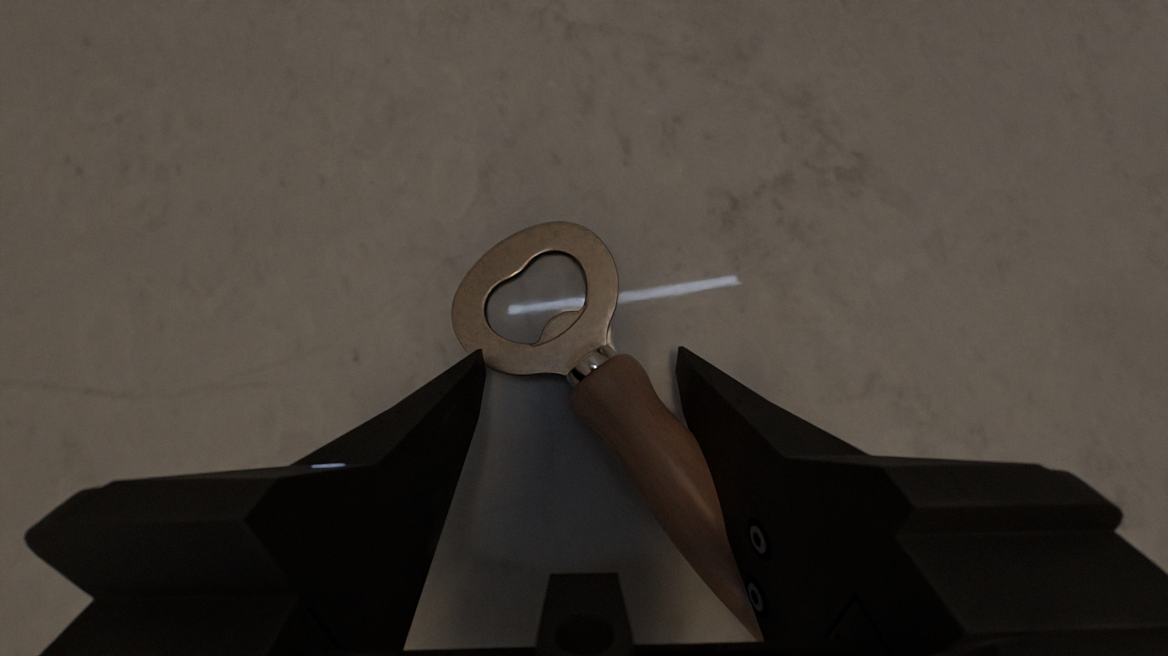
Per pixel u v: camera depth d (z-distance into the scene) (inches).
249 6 5.85
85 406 5.22
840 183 5.68
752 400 3.62
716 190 5.64
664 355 5.39
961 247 5.60
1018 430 5.34
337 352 5.34
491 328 5.18
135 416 5.22
